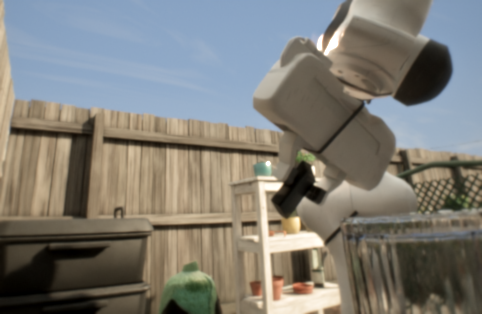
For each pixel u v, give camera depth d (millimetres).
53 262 814
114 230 897
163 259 2285
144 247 943
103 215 2142
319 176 3310
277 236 1770
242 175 2842
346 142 341
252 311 1654
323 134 322
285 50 308
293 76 295
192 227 2468
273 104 289
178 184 2521
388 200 634
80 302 807
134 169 2381
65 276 820
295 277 2797
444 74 407
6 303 728
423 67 407
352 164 350
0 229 773
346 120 324
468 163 712
